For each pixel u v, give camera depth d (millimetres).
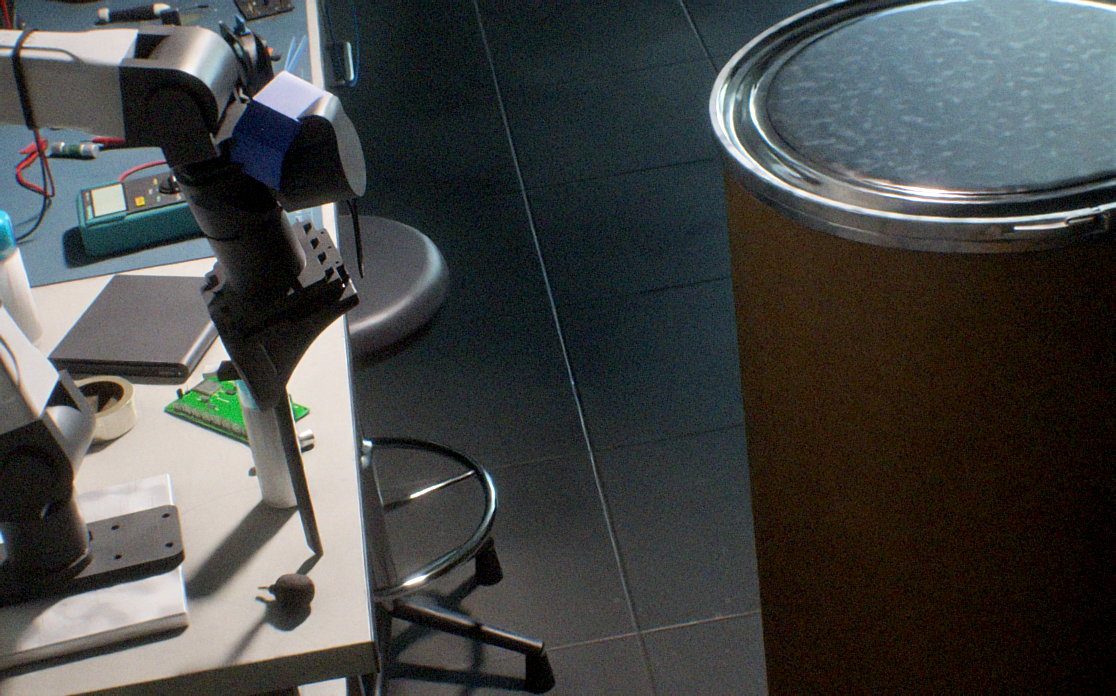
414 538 3163
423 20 4824
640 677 2840
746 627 2901
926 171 2034
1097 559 2151
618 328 3598
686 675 2832
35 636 1571
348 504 1689
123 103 1387
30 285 2058
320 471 1733
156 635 1576
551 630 2945
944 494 2120
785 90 2220
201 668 1538
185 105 1378
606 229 3895
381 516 2777
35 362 1550
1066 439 2067
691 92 4340
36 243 2131
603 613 2963
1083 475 2092
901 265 1998
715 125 2166
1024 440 2067
